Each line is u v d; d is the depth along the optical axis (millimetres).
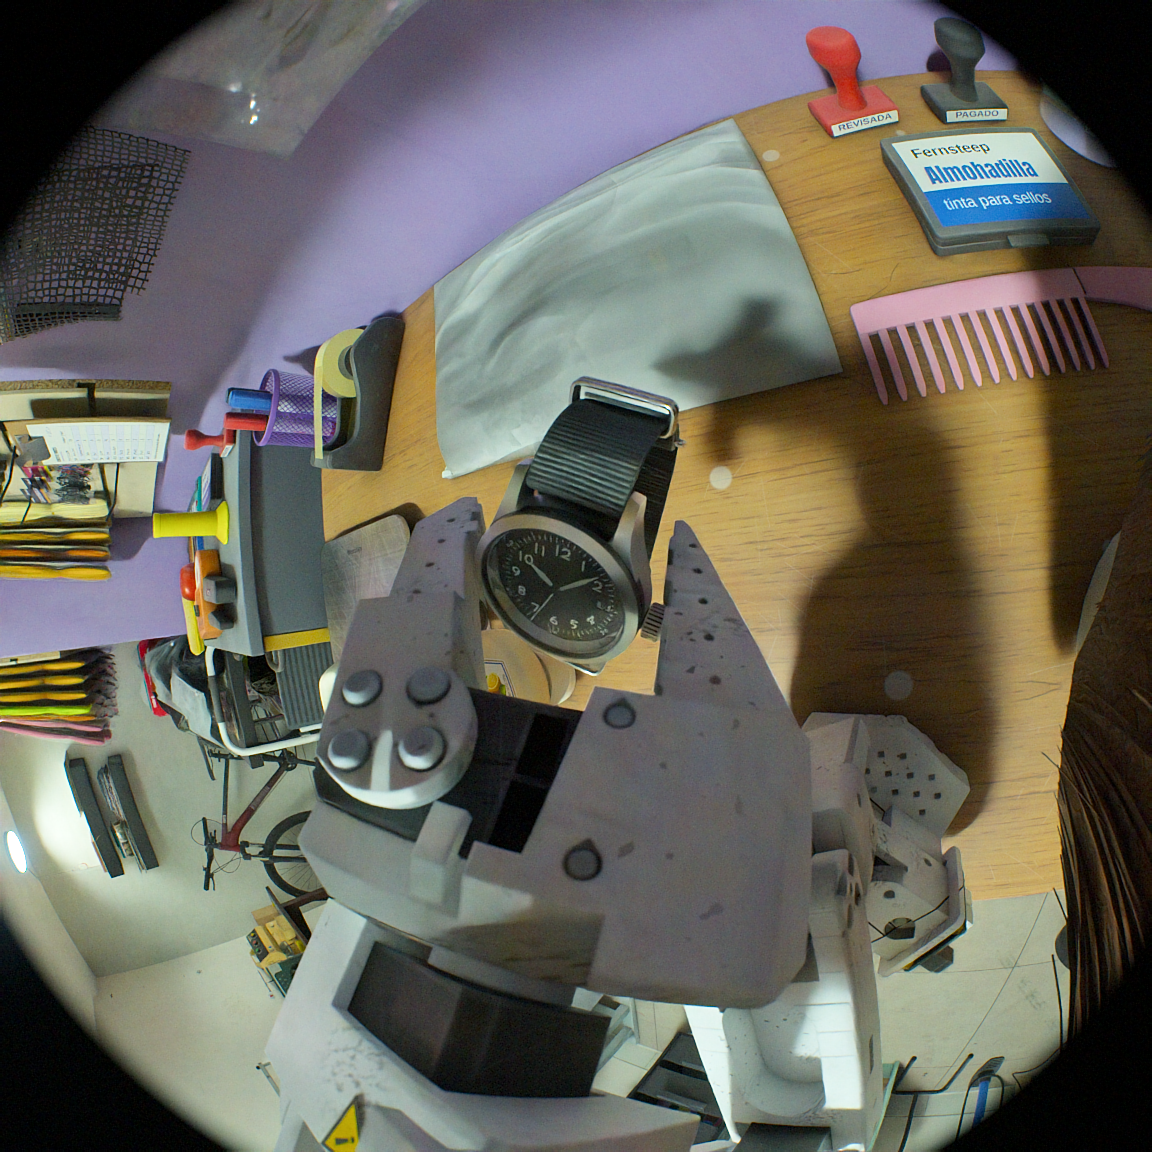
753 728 56
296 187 197
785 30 106
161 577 808
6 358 149
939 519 161
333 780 55
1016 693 140
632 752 55
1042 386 121
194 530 456
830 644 196
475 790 55
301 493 521
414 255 317
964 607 156
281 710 1487
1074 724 80
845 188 157
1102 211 64
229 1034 964
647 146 225
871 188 149
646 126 205
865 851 95
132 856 1365
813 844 101
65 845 1084
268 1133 468
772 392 202
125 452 393
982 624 151
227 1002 1184
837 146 152
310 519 530
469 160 222
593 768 53
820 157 160
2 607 425
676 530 109
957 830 153
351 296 350
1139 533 59
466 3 93
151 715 1823
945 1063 532
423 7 89
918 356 157
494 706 65
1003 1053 402
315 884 2439
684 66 149
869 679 185
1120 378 91
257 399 358
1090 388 104
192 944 1544
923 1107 464
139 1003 828
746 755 53
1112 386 95
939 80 93
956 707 159
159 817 1700
